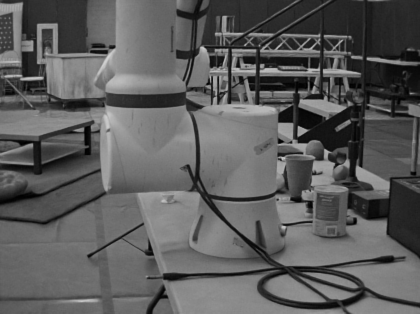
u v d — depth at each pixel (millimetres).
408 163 6294
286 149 2495
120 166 1285
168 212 1700
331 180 2081
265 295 1155
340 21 14460
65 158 6251
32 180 5319
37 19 13319
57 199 4787
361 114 5074
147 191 1351
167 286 1273
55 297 3041
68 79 10274
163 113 1290
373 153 6828
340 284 1217
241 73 7455
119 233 4057
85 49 13614
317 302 1106
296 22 4847
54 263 3499
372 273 1271
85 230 4102
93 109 10339
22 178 4816
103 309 2927
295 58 14435
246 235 1362
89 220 4321
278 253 1393
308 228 1571
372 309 1099
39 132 5616
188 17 1536
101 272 3388
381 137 7891
